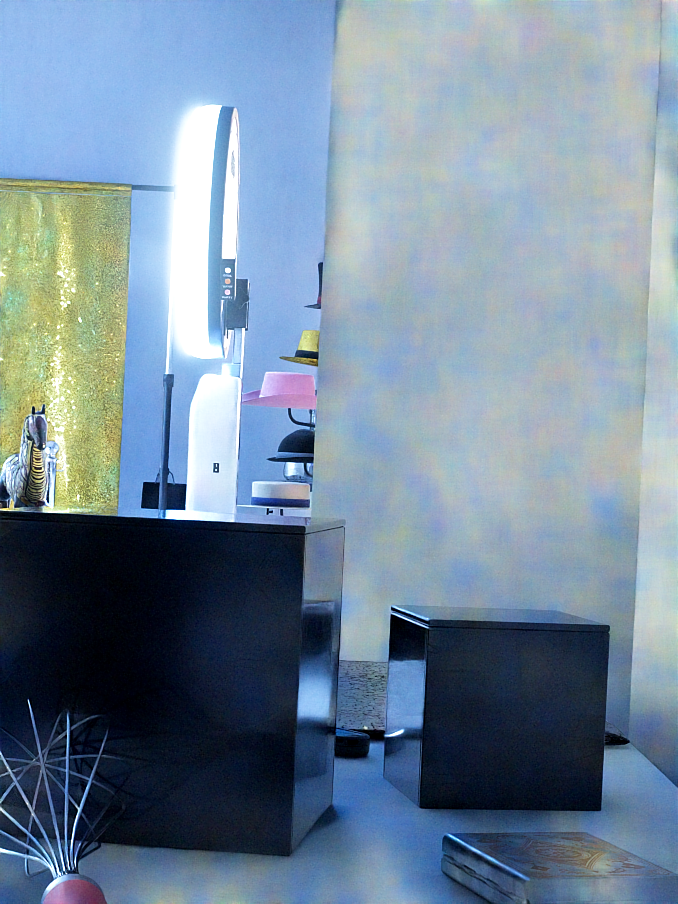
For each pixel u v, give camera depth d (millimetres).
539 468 1803
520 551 1802
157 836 896
